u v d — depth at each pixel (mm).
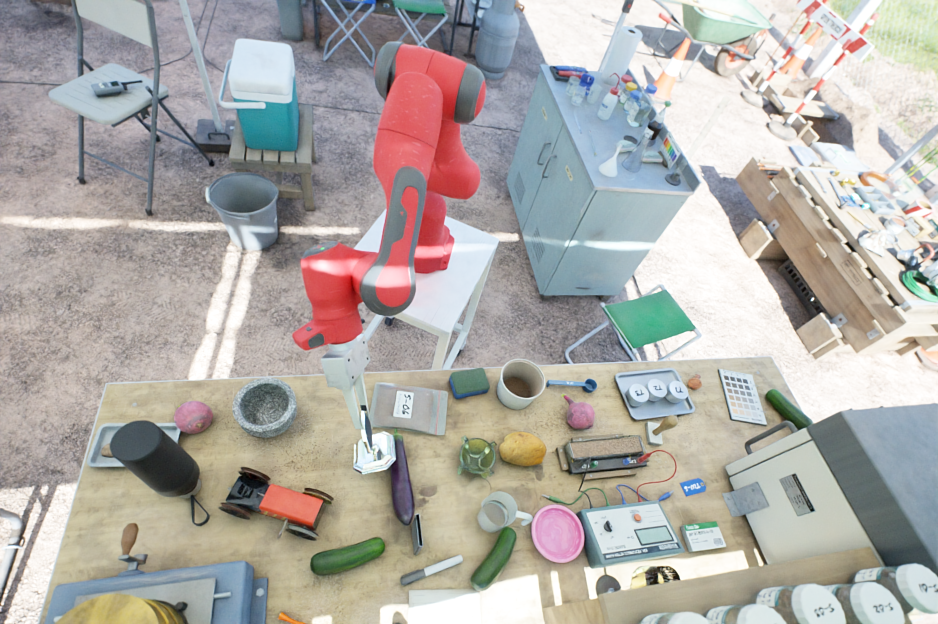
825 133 4427
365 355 957
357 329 877
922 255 2445
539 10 4640
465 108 853
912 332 2338
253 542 920
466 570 967
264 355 2020
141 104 2068
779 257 3097
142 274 2123
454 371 1224
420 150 792
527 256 2677
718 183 3512
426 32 3928
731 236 3172
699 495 1165
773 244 2962
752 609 635
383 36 3749
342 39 3251
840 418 909
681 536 1097
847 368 2683
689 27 4139
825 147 4060
